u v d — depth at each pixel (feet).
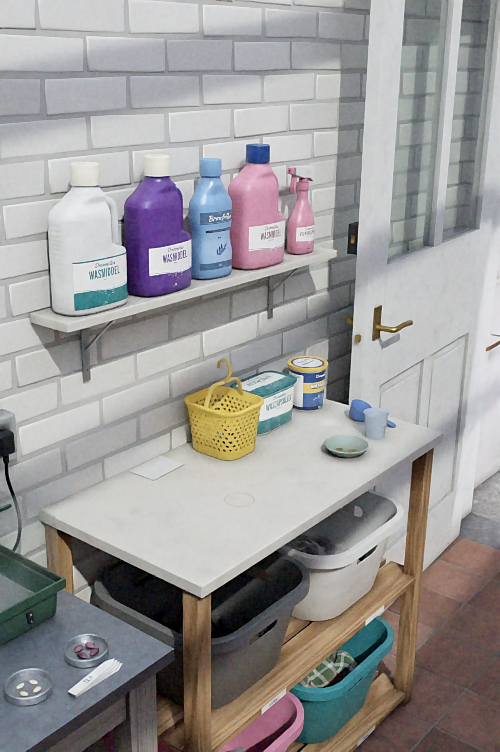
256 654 6.616
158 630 6.216
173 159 6.709
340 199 8.565
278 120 7.566
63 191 5.975
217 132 7.021
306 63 7.691
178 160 6.753
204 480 6.883
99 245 5.853
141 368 6.939
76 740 4.587
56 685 4.597
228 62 6.941
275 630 6.716
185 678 5.913
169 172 6.290
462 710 8.668
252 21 7.055
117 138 6.241
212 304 7.432
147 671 4.752
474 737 8.331
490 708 8.702
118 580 6.964
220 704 6.532
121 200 6.390
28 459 6.264
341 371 9.268
